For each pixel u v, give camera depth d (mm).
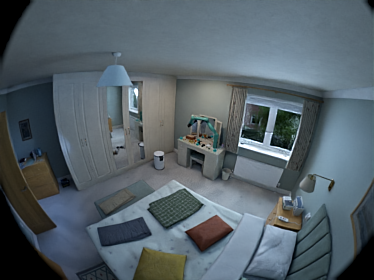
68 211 1081
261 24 364
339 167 720
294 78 1251
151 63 1500
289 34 364
